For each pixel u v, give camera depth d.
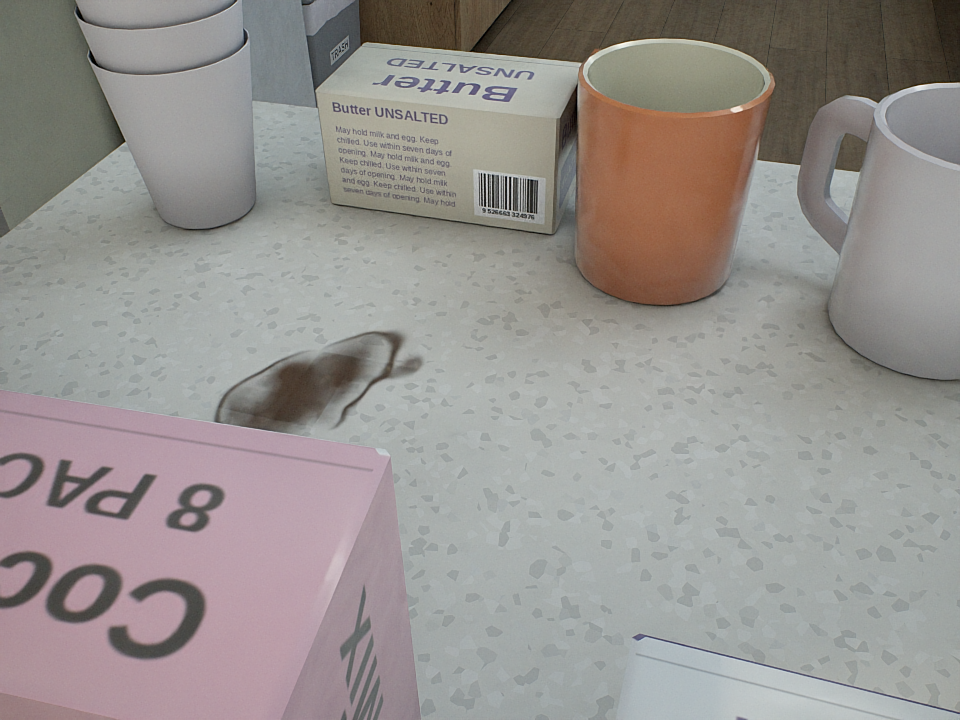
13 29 1.703
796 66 2.859
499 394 0.373
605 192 0.390
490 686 0.273
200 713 0.119
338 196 0.488
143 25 0.396
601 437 0.353
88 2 0.395
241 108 0.446
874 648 0.280
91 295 0.433
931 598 0.294
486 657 0.281
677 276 0.404
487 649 0.283
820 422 0.357
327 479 0.150
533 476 0.338
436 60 0.476
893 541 0.312
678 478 0.336
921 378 0.376
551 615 0.292
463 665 0.279
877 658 0.278
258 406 0.371
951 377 0.371
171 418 0.163
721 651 0.281
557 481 0.336
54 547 0.141
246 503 0.147
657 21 3.185
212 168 0.451
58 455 0.156
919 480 0.333
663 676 0.182
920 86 0.369
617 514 0.323
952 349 0.361
